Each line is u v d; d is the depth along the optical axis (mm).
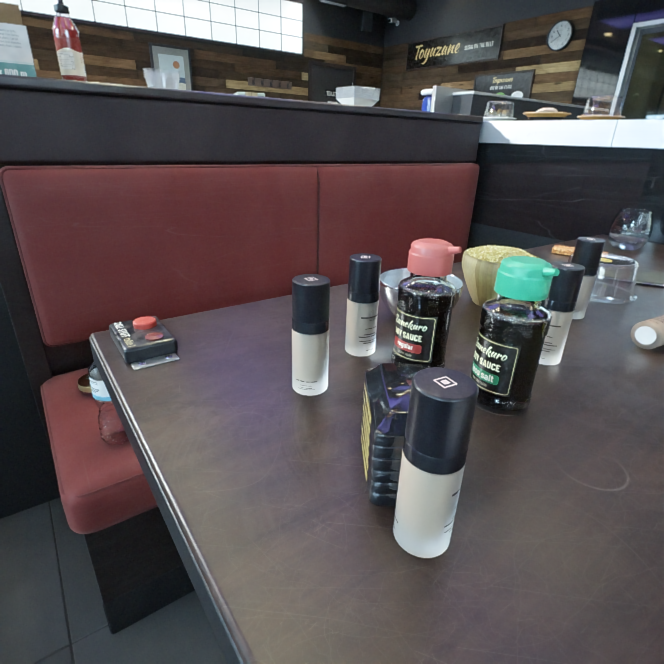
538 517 309
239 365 499
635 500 327
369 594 253
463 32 5900
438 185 1486
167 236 1023
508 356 397
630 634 237
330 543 284
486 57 5722
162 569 942
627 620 244
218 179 1050
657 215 1213
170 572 957
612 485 340
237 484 329
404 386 325
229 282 1157
